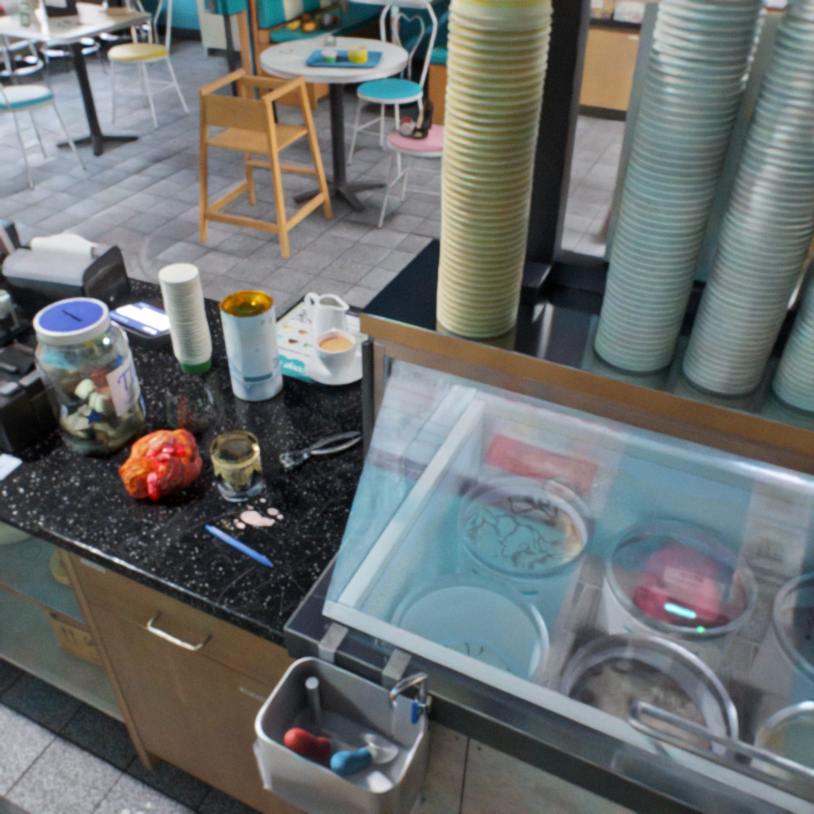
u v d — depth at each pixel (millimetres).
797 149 700
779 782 822
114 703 1786
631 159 798
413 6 5034
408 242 3943
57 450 1488
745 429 855
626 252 836
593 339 958
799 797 815
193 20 7186
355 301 3471
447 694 974
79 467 1451
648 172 775
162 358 1737
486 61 766
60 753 1813
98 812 1708
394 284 1065
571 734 933
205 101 3545
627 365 905
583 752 915
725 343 837
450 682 988
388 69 3769
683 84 712
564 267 1049
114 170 4697
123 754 1812
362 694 1038
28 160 4821
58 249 1817
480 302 932
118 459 1417
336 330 1624
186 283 1547
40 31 4347
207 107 3559
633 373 901
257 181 4571
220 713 1413
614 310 882
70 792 1742
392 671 996
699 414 870
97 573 1310
